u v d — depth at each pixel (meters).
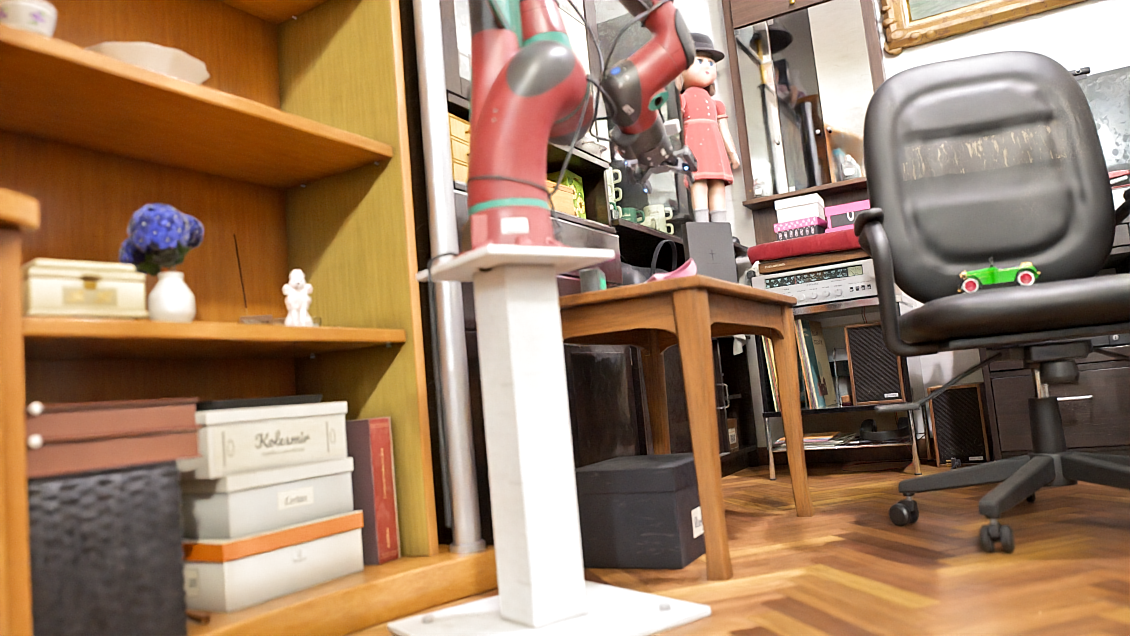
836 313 2.893
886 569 1.407
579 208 2.391
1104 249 1.772
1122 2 2.720
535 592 1.216
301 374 1.745
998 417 2.383
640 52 1.483
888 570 1.398
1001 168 1.873
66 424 0.995
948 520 1.780
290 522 1.355
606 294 1.570
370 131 1.674
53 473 0.965
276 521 1.329
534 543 1.227
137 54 1.302
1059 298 1.405
